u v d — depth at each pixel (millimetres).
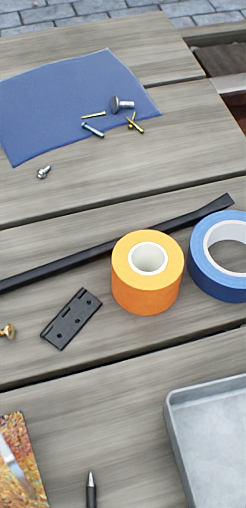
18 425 593
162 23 1029
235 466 569
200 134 854
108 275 707
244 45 1602
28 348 648
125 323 669
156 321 671
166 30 1015
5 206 768
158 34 1007
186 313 678
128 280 632
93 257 706
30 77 926
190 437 587
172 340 665
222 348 652
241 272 712
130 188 789
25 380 634
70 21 1933
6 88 909
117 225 752
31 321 668
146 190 789
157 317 674
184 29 1620
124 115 873
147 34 1006
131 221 756
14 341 653
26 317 671
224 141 847
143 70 943
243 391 617
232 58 1562
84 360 642
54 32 1006
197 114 880
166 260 646
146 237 665
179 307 683
